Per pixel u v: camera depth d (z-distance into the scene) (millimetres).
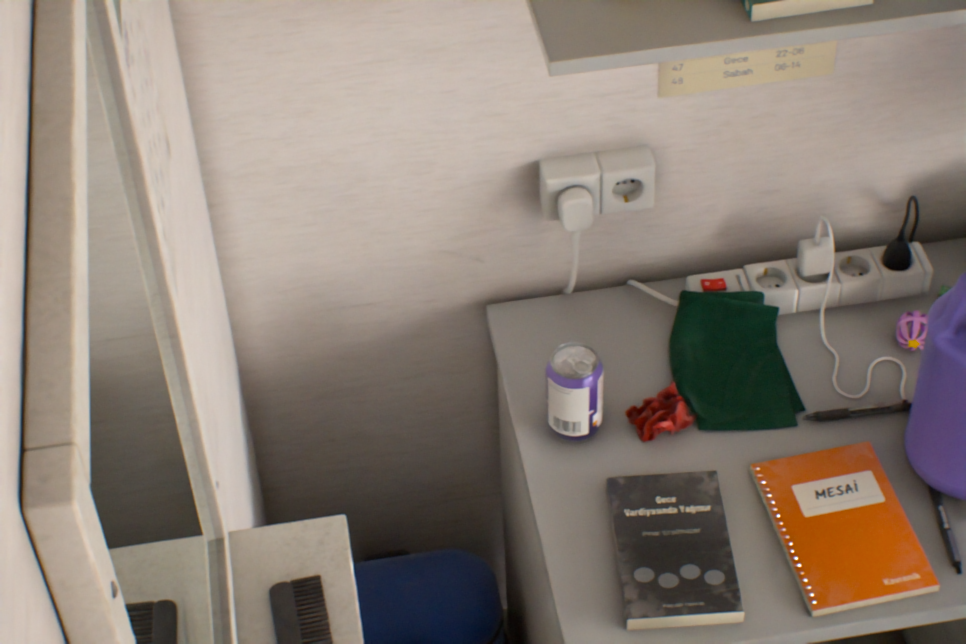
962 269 2256
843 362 2150
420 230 2151
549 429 2089
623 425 2090
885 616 1889
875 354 2157
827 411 2079
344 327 2246
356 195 2095
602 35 1714
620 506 1980
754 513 1992
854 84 2102
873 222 2271
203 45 1910
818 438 2067
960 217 2291
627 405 2112
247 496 2055
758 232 2249
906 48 2076
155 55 1565
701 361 2143
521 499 2227
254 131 2003
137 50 1362
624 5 1748
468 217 2149
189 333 1509
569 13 1741
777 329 2192
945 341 1875
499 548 2623
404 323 2259
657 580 1907
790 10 1722
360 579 2344
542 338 2194
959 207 2278
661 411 2068
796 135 2144
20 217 700
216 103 1967
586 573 1941
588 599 1917
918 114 2153
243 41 1915
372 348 2281
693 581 1905
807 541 1949
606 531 1981
